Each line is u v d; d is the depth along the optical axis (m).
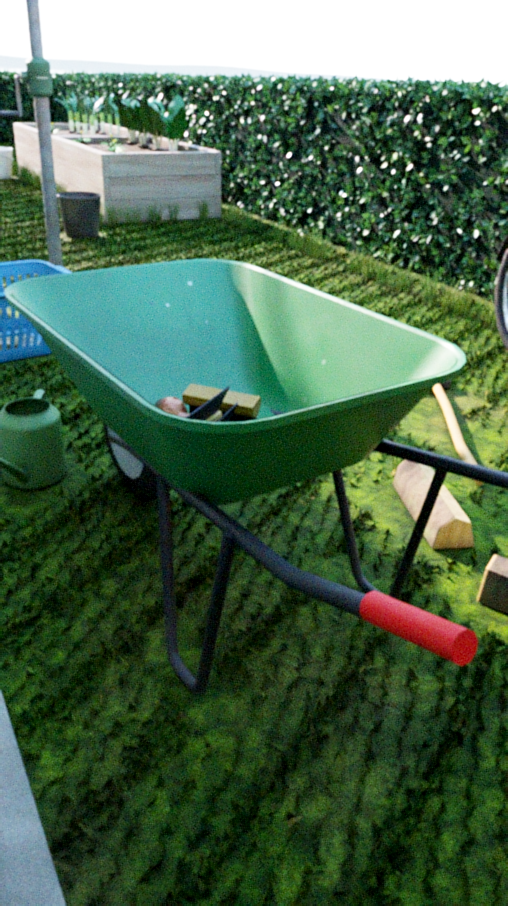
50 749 1.203
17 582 1.568
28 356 2.776
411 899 1.004
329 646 1.426
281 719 1.275
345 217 4.735
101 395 1.309
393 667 1.397
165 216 5.329
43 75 3.042
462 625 1.511
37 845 1.050
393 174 4.253
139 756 1.181
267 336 1.687
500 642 1.469
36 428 1.856
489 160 3.612
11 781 1.142
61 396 2.475
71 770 1.168
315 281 3.947
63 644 1.421
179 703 1.299
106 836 1.071
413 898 1.006
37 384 2.560
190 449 1.074
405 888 1.018
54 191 3.280
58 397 2.466
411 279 4.000
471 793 1.157
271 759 1.200
